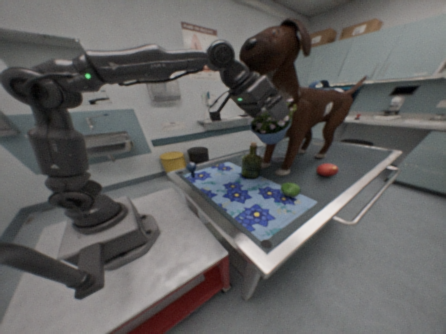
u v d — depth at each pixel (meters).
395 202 1.468
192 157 1.943
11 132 1.074
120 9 1.112
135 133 1.618
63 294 0.390
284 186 0.482
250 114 0.400
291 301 0.779
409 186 1.673
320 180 0.586
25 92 0.208
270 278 0.881
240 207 0.452
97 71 0.229
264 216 0.415
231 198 0.494
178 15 1.307
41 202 1.477
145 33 1.252
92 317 0.346
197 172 0.679
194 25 1.404
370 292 0.805
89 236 0.387
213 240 0.526
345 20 1.822
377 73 1.614
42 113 0.236
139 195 1.698
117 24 1.142
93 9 1.046
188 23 1.372
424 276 0.868
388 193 1.604
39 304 0.371
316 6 1.805
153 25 1.254
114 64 0.228
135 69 0.238
